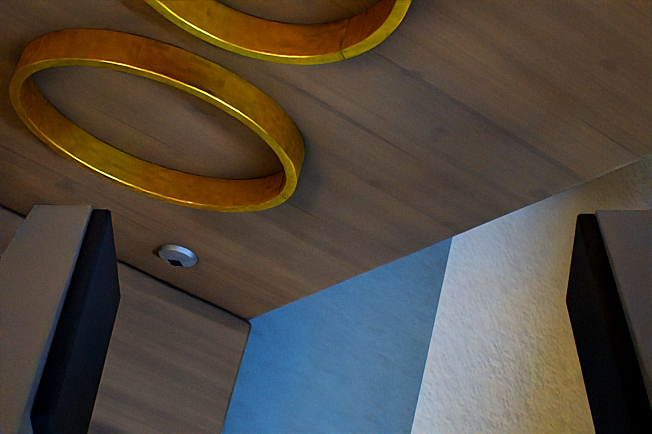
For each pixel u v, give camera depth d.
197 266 0.369
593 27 0.226
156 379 0.374
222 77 0.267
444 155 0.279
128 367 0.370
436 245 0.474
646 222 0.128
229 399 0.386
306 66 0.260
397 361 0.450
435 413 0.453
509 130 0.264
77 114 0.302
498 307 0.483
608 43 0.229
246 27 0.247
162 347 0.378
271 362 0.421
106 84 0.286
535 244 0.503
